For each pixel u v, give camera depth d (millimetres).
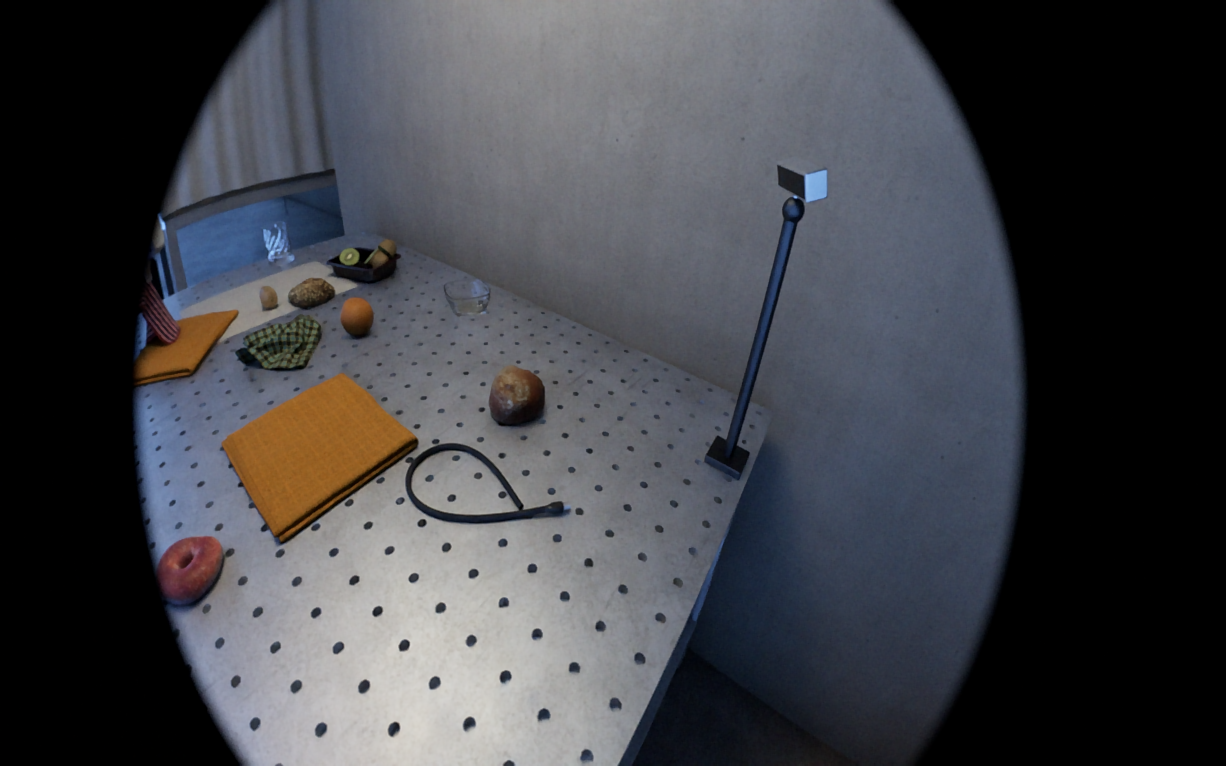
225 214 4748
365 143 1349
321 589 426
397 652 387
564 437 673
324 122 1652
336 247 1296
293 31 1390
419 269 1178
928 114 489
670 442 672
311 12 1418
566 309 1047
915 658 767
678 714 1066
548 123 889
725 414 754
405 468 579
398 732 344
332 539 476
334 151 1500
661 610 449
